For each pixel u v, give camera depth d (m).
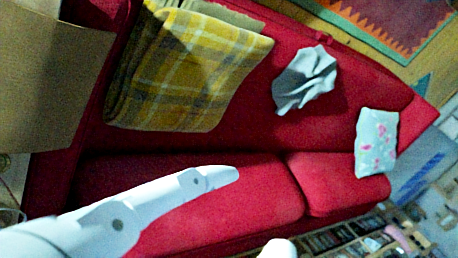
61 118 0.470
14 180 0.492
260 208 1.190
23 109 0.415
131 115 0.732
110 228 0.081
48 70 0.400
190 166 1.027
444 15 2.229
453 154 6.589
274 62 1.076
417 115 2.161
